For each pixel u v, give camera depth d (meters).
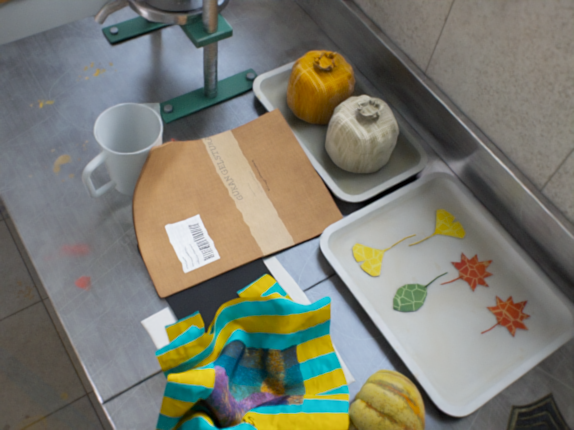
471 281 0.834
